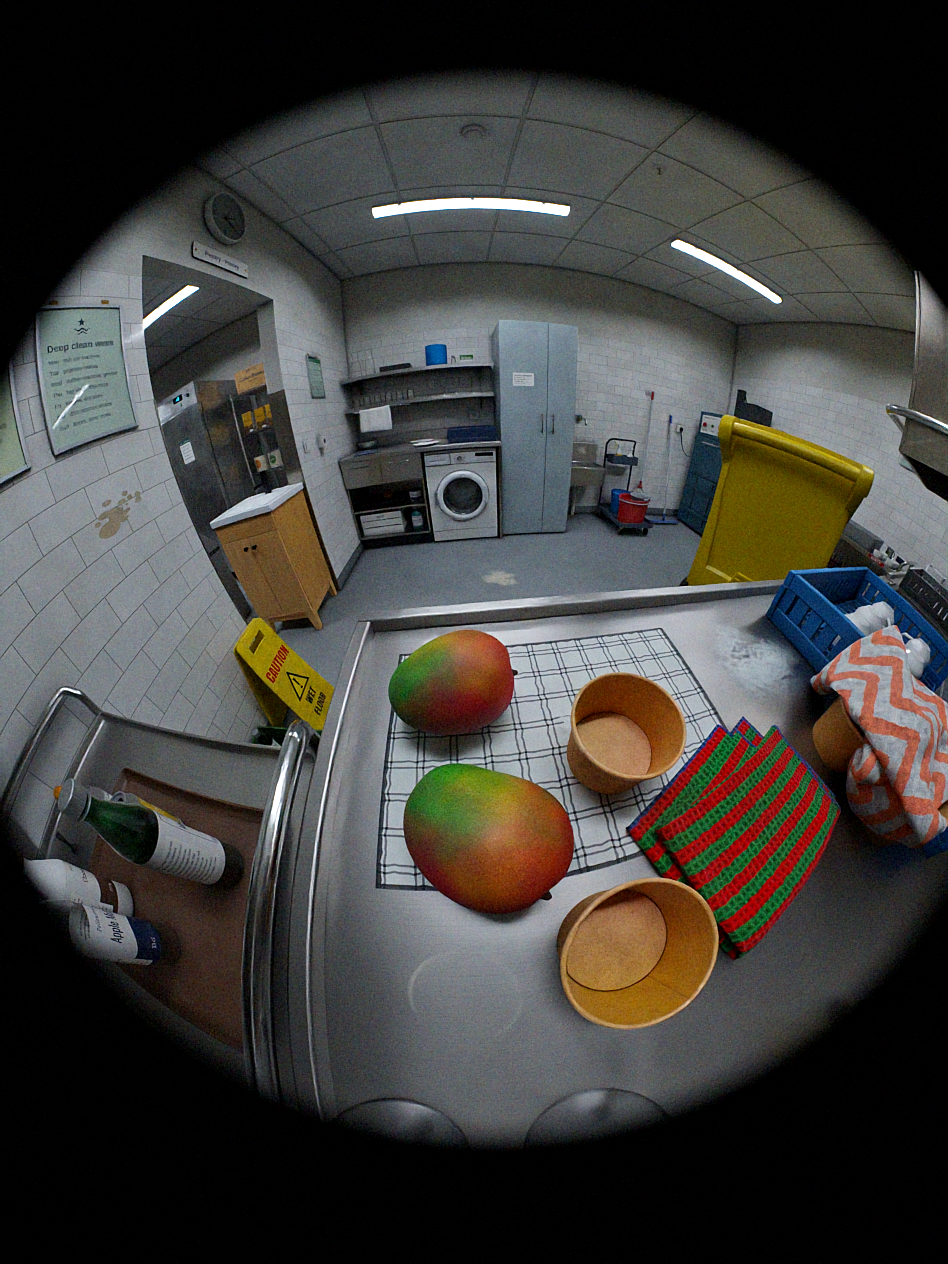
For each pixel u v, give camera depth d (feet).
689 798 0.607
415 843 0.444
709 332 5.798
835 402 3.355
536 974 0.327
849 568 1.124
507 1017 0.235
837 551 4.749
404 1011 0.233
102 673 1.044
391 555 8.155
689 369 6.869
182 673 2.060
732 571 4.574
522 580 6.883
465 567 7.431
